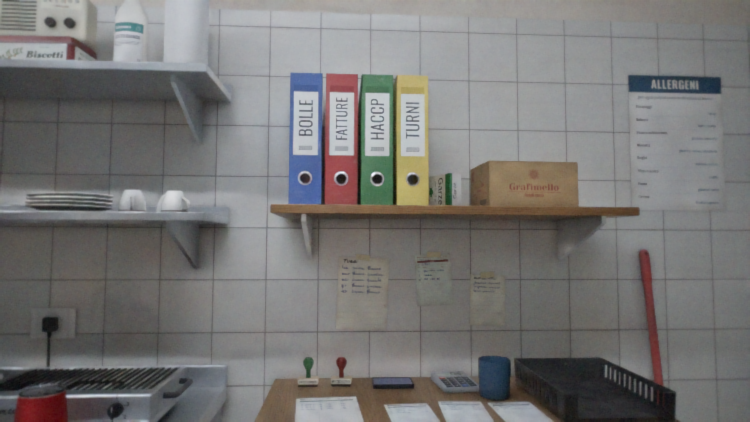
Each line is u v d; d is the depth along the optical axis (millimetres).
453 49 1589
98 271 1479
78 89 1413
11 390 1157
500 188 1337
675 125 1615
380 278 1527
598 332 1559
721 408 1568
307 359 1412
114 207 1482
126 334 1473
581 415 1172
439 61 1584
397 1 1590
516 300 1550
